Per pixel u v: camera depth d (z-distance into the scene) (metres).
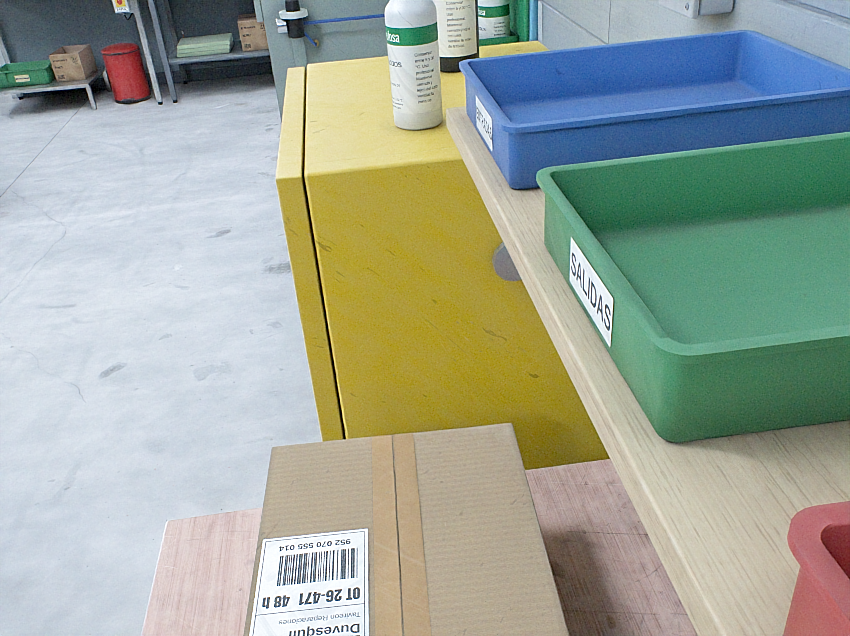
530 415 1.191
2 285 3.554
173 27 6.298
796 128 0.577
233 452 2.440
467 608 0.662
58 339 3.109
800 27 0.688
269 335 3.020
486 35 1.671
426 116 1.055
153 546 2.129
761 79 0.717
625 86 0.748
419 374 1.127
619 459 0.337
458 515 0.754
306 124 1.129
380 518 0.757
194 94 6.226
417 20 0.991
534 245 0.499
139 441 2.521
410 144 1.019
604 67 0.736
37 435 2.588
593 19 1.224
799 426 0.332
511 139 0.558
